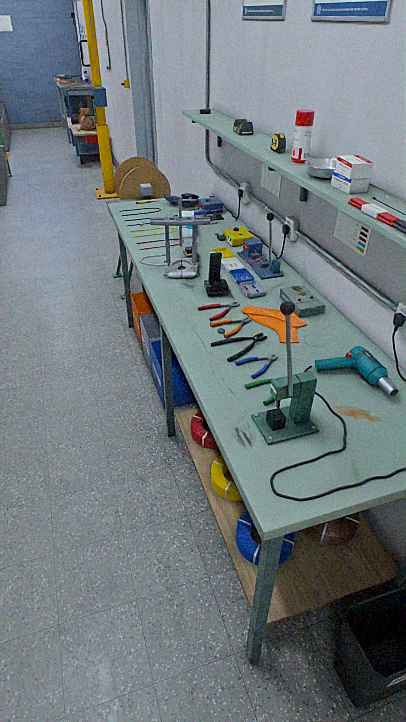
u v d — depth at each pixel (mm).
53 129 9155
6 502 2150
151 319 2961
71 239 4671
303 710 1509
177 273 2022
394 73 1319
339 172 1440
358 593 1816
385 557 1748
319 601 1616
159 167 4299
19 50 8432
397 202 1349
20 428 2535
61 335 3272
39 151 7677
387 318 1554
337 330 1706
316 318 1774
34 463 2338
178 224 1935
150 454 2388
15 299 3684
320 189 1454
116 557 1934
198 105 2952
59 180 6335
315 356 1576
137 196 3326
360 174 1385
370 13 1356
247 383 1459
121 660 1625
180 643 1669
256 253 2185
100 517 2087
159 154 4203
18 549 1961
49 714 1499
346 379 1477
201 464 2107
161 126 3945
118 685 1564
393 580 1696
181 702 1526
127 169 3468
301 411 1272
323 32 1593
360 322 1706
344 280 1754
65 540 1995
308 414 1290
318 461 1205
